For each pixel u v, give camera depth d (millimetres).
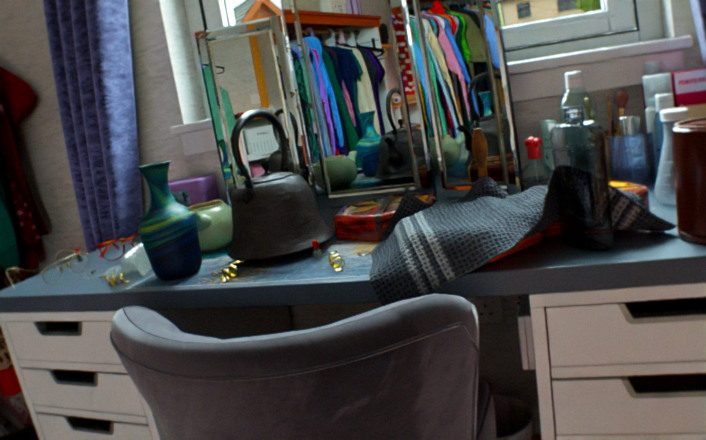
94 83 1424
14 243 1560
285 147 1087
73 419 1129
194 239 1000
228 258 1083
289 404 639
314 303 847
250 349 640
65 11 1395
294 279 871
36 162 1785
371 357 629
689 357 680
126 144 1510
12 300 1092
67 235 1810
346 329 635
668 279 669
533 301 732
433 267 777
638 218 751
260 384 632
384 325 637
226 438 685
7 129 1664
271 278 898
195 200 1452
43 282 1167
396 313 647
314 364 623
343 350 624
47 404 1133
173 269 979
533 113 1242
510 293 742
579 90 1186
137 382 755
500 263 771
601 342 715
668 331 682
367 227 1009
